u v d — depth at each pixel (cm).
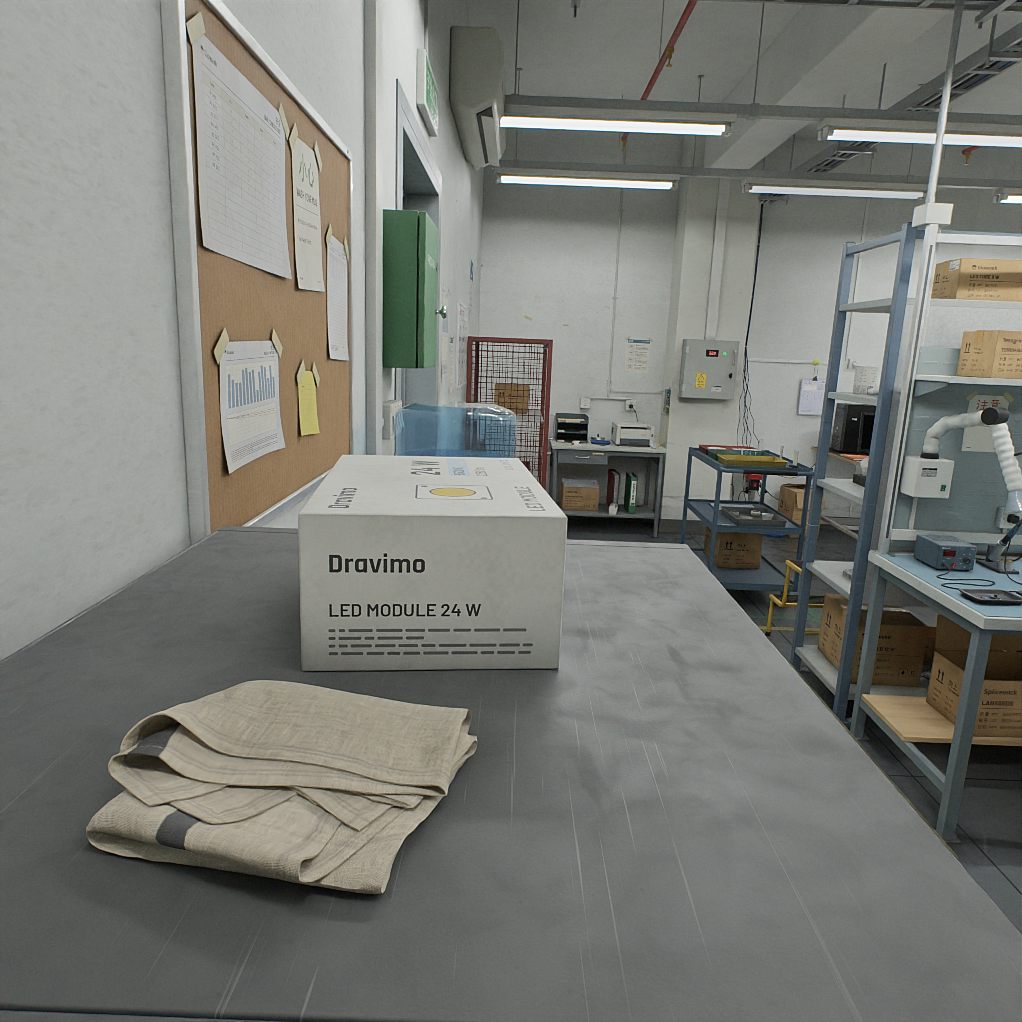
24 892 27.1
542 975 24.4
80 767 35.0
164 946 24.9
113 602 56.5
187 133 72.5
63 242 56.5
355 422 162.3
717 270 593.7
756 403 657.9
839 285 330.9
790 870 29.9
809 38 370.2
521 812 32.9
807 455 667.4
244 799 31.4
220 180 81.7
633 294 639.1
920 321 270.7
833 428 639.6
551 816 32.7
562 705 42.9
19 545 52.9
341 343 141.0
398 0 194.0
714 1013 23.2
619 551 76.6
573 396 658.1
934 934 26.8
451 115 340.7
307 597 44.8
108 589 64.9
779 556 581.7
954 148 611.9
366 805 31.7
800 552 449.4
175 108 71.5
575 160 616.6
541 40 436.7
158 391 72.5
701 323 606.9
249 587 61.1
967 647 291.2
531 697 43.8
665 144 613.3
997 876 226.2
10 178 50.4
